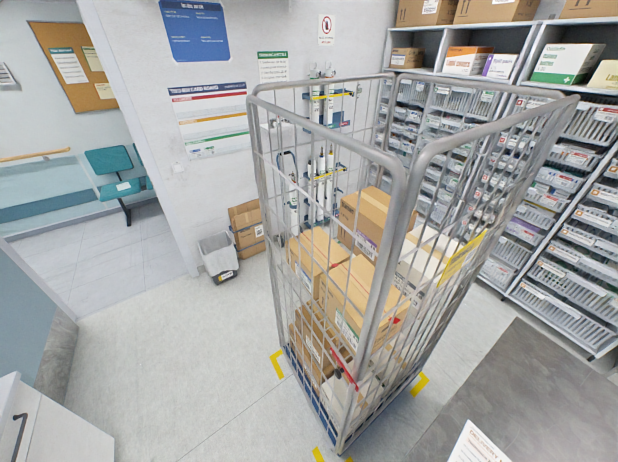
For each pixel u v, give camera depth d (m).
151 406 1.624
